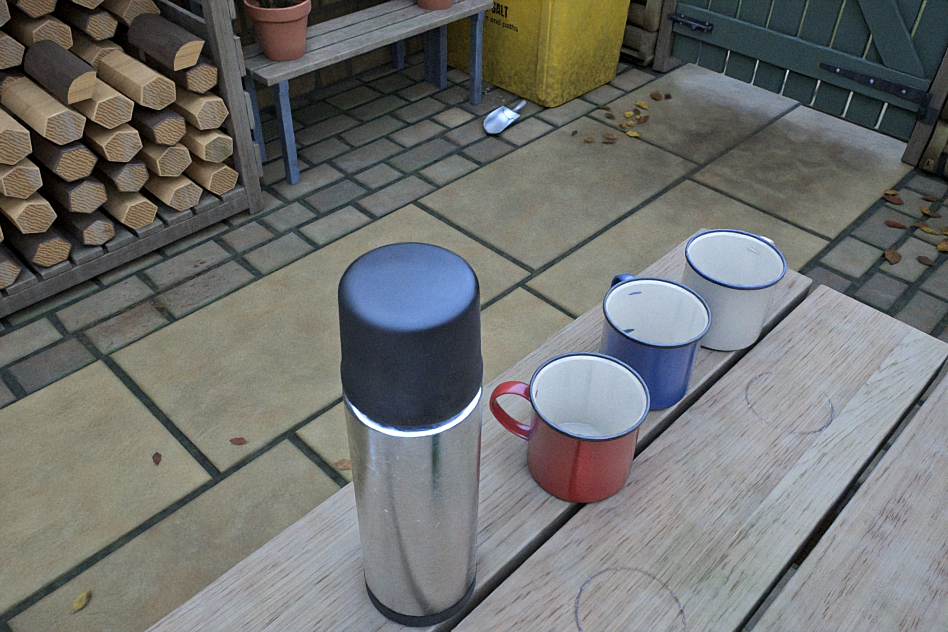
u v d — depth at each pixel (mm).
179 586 1362
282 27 2096
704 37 2803
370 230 2174
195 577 1375
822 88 2615
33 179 1740
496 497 611
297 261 2061
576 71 2727
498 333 1865
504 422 623
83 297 1944
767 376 717
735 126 2682
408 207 2265
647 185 2383
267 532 1446
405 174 2413
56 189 1853
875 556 579
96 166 1926
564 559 571
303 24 2135
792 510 608
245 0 2094
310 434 1619
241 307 1917
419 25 2390
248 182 2151
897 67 2404
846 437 664
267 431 1623
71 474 1531
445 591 507
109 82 1920
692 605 546
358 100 2765
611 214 2259
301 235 2160
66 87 1699
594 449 564
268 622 530
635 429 562
